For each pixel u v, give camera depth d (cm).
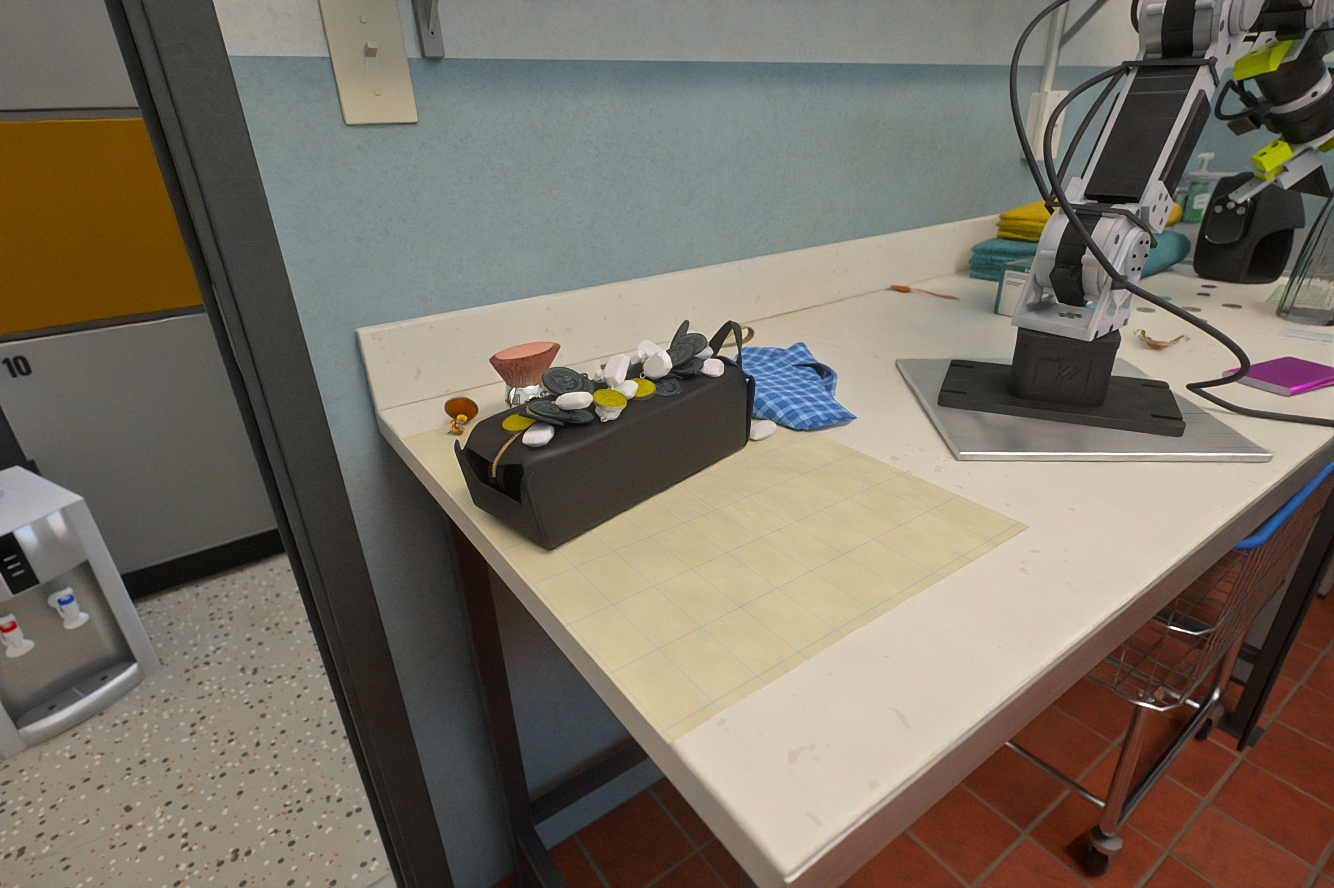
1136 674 137.9
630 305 90.1
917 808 34.0
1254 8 60.3
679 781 35.2
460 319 77.7
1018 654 39.6
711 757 34.0
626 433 51.9
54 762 140.9
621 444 51.8
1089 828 121.3
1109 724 141.3
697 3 83.6
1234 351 58.3
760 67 91.8
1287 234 112.6
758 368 79.1
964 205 127.0
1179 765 132.1
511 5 71.8
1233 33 61.2
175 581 193.2
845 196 108.8
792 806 31.4
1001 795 127.7
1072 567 46.8
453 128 72.6
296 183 66.2
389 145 69.7
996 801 126.6
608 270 88.9
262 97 62.5
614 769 113.7
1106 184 65.1
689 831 123.2
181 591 191.8
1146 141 63.3
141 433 172.7
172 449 177.7
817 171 103.7
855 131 105.4
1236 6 59.2
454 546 81.8
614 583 46.7
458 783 103.8
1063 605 43.3
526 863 108.3
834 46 97.6
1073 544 49.2
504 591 96.7
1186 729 125.0
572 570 48.2
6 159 143.0
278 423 71.8
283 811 129.2
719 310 99.0
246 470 189.6
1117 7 133.6
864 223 113.4
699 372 57.5
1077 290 64.3
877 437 66.1
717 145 92.0
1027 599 44.0
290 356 70.3
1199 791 127.1
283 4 61.2
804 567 47.6
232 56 60.4
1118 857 116.5
